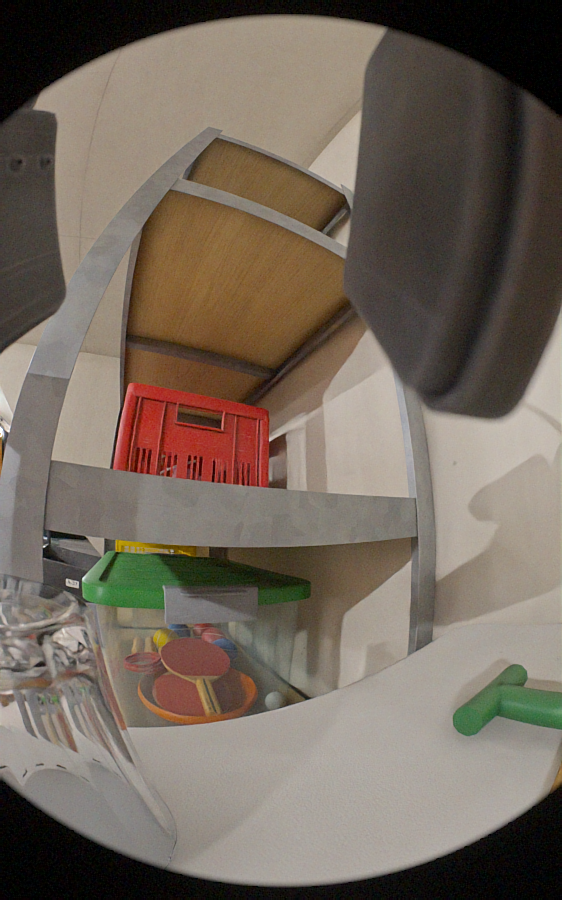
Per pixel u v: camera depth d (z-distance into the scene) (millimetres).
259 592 374
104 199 830
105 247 174
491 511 248
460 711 71
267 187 490
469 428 287
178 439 500
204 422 1028
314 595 492
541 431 205
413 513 283
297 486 601
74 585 1331
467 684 109
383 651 328
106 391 2130
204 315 521
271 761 71
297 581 440
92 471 146
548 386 198
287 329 574
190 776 55
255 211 288
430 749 63
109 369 2177
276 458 702
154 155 680
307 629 489
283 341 615
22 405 126
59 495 132
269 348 640
